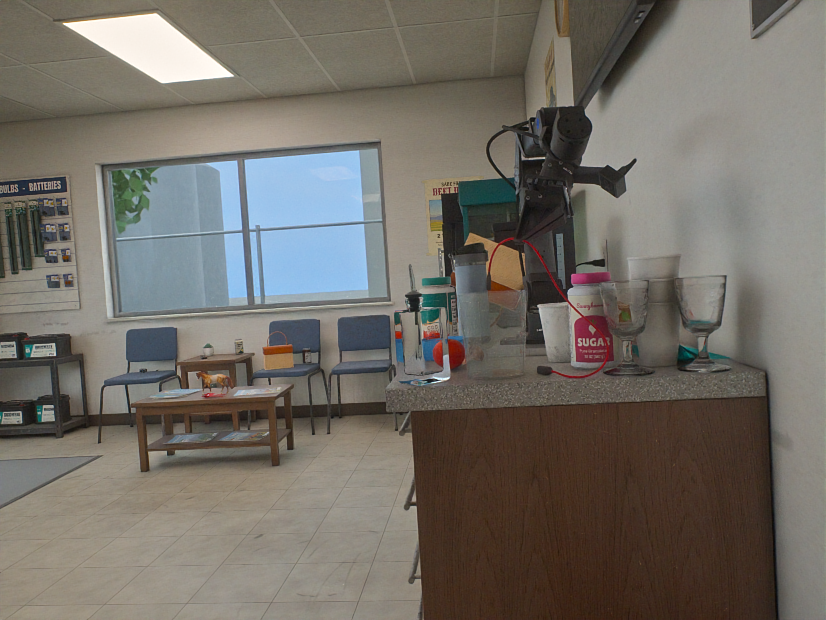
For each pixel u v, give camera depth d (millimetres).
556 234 2023
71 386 5560
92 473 4069
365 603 2218
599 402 1049
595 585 1062
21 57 4079
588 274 1133
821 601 901
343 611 2174
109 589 2445
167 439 4256
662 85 1496
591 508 1057
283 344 5205
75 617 2247
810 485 913
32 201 5434
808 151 865
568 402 1053
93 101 5091
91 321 5516
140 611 2261
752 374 1024
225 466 4039
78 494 3653
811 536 919
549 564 1068
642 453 1045
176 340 5327
